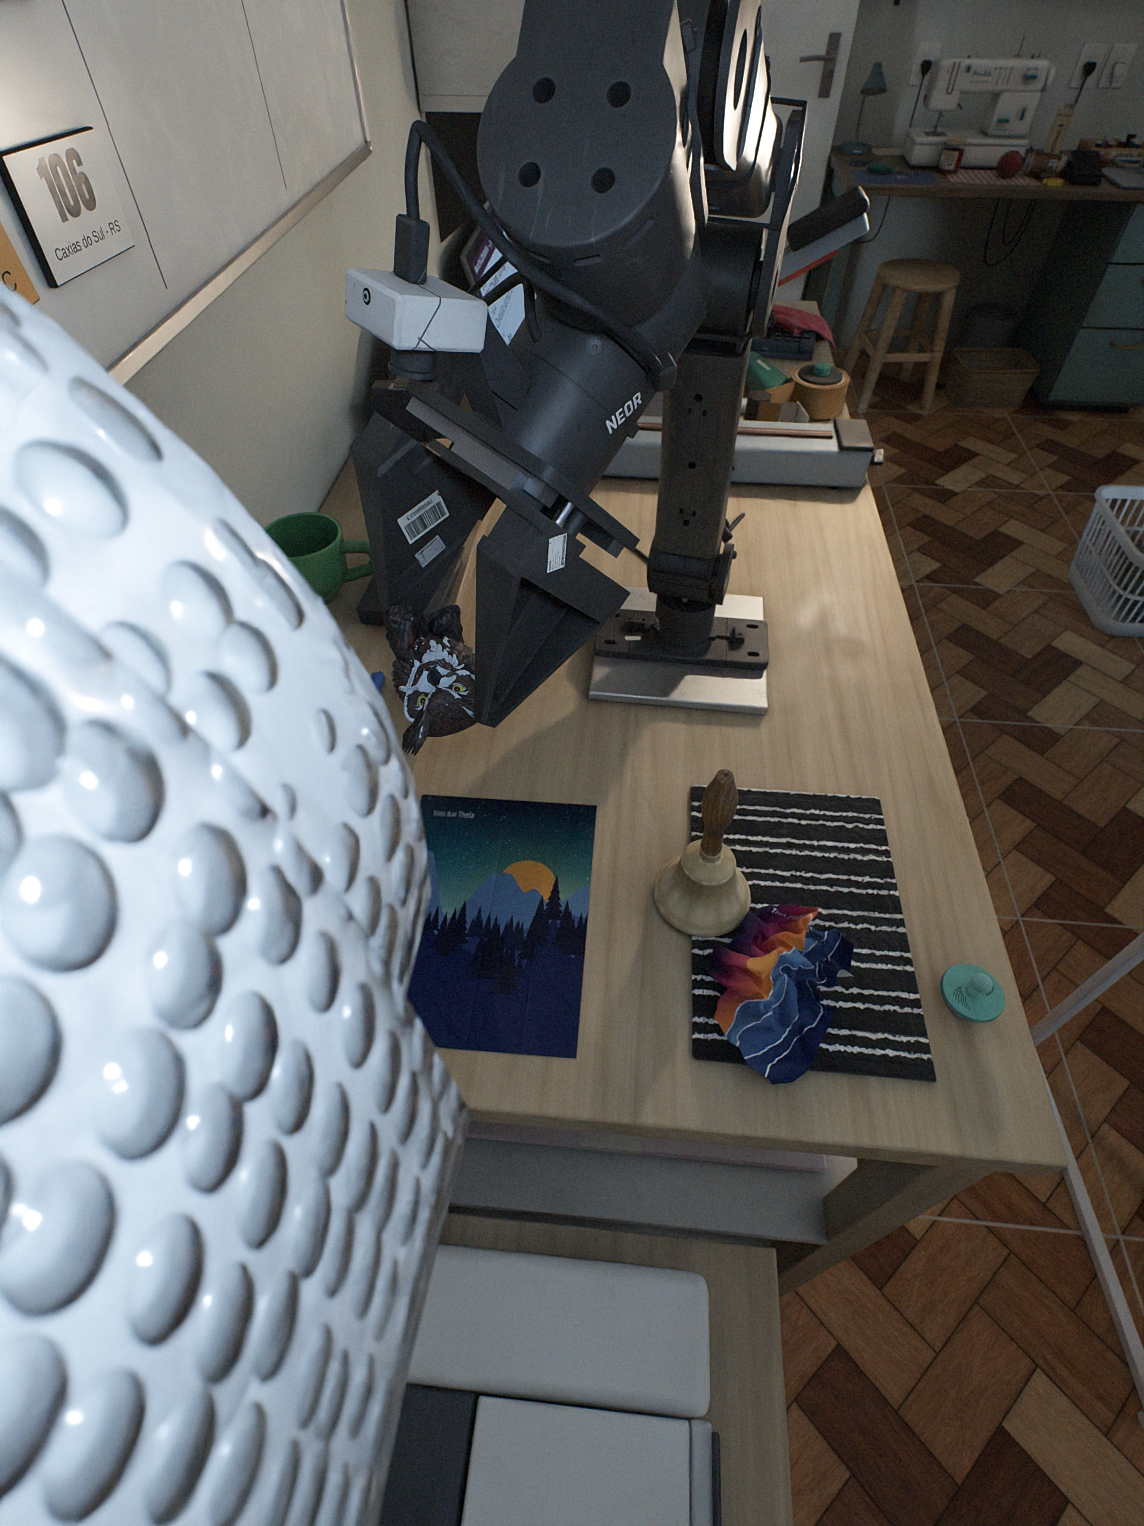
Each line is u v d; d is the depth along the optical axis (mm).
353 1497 548
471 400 311
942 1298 1201
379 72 781
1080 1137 1351
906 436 2996
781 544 1005
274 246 592
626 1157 904
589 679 840
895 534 2561
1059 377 2989
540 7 221
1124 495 2258
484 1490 486
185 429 494
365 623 590
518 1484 488
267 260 583
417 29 852
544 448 307
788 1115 548
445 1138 918
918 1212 705
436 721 367
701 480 649
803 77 2704
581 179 224
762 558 985
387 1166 868
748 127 336
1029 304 3248
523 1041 582
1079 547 2343
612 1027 589
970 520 2614
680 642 822
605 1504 482
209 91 474
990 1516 1043
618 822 715
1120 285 2740
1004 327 3153
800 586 946
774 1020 583
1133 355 2907
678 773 753
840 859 683
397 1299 556
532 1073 567
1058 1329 1175
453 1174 893
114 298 404
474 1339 541
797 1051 569
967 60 2527
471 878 675
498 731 790
